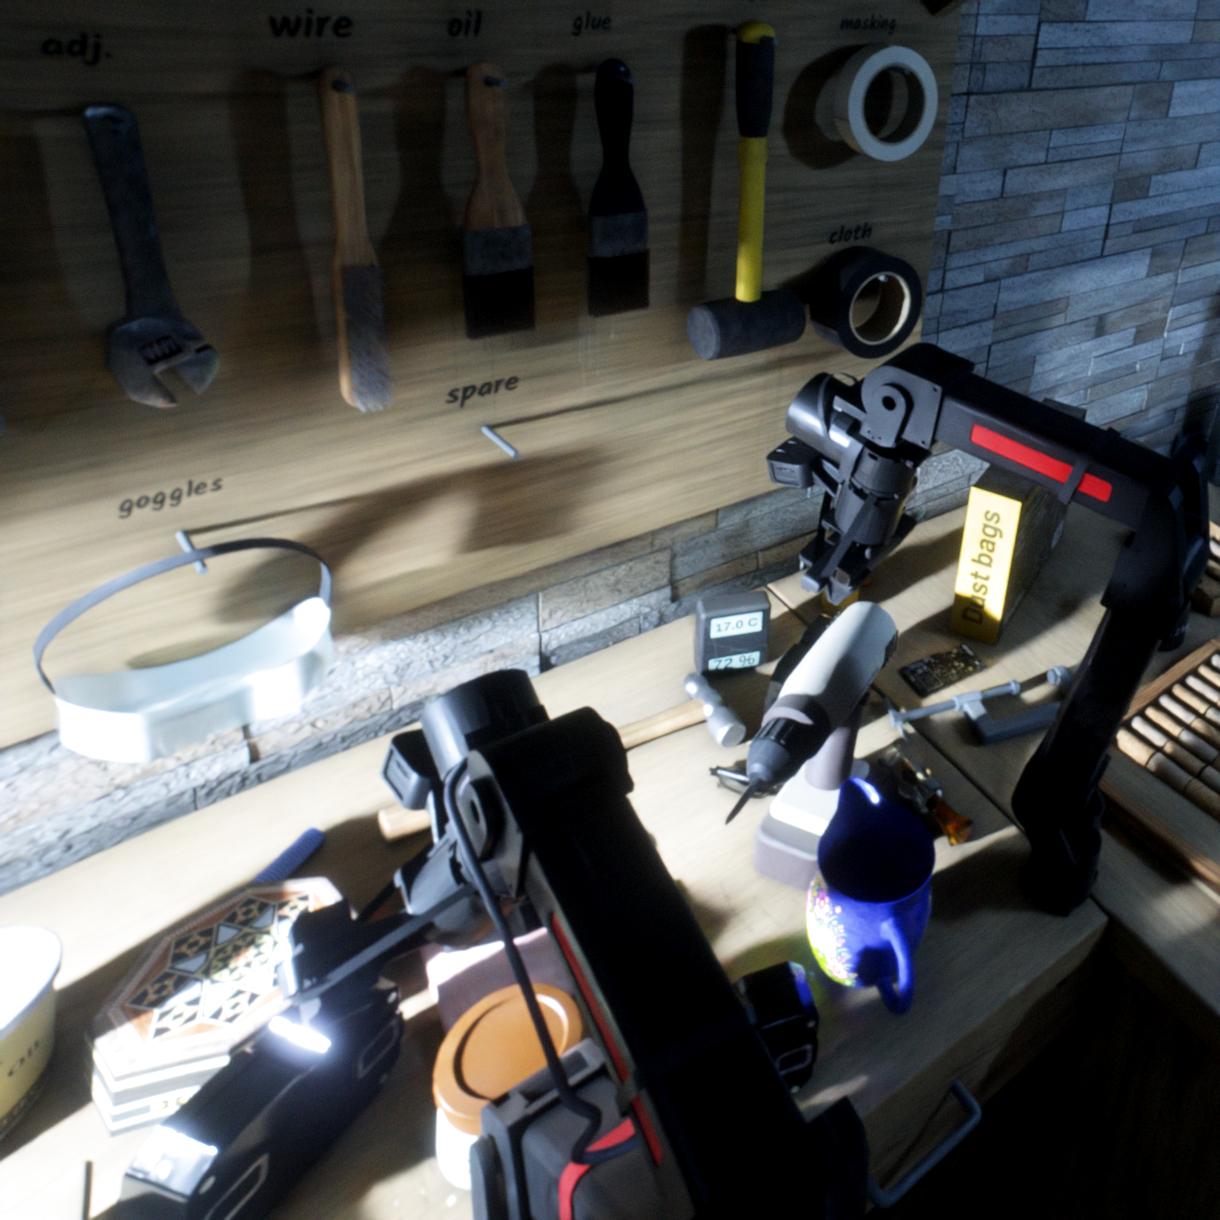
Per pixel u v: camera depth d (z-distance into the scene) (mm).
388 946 653
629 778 613
